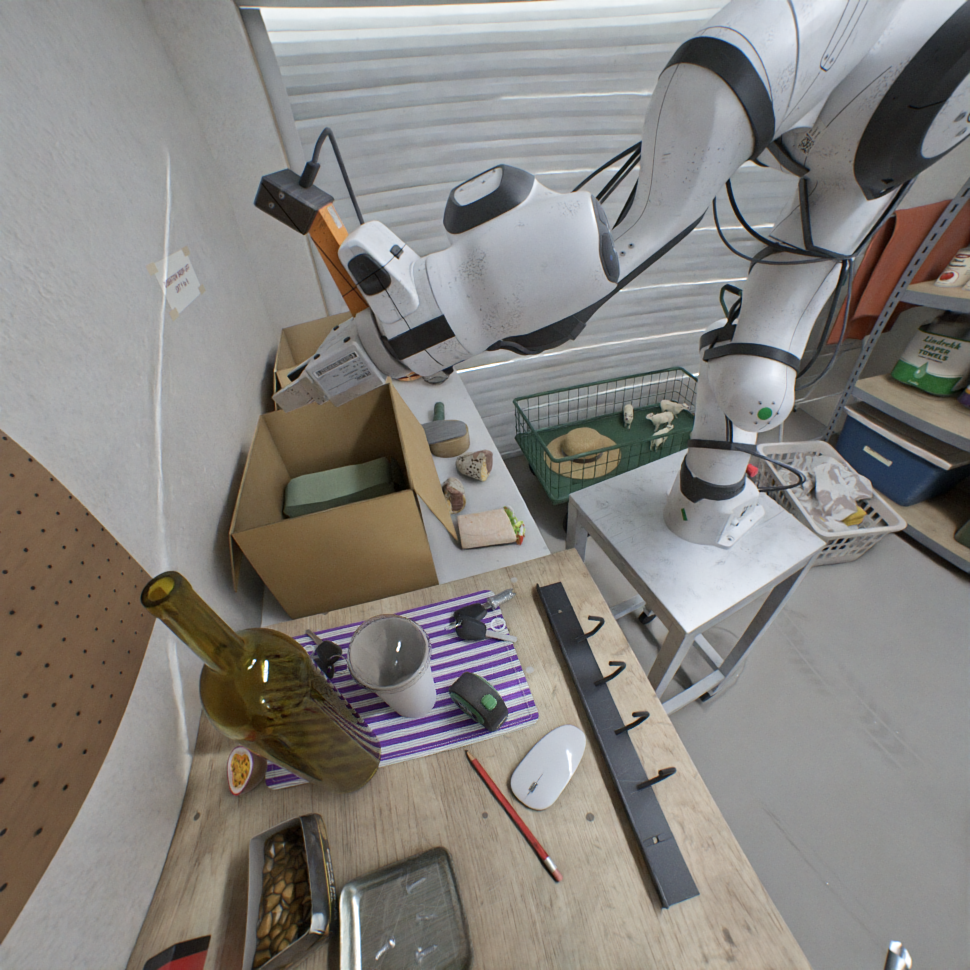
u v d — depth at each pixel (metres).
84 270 0.507
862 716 1.155
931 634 1.323
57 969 0.321
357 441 1.015
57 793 0.310
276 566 0.691
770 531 0.791
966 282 1.396
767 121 0.305
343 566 0.732
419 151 1.374
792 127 0.352
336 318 1.395
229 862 0.401
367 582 0.774
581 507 0.894
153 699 0.453
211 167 1.069
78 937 0.333
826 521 1.524
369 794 0.449
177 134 0.894
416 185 1.448
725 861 0.371
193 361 0.787
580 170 1.550
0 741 0.285
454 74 1.255
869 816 0.986
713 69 0.287
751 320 0.528
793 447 1.832
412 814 0.431
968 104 0.305
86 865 0.343
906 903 0.887
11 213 0.430
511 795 0.441
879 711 1.160
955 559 1.456
